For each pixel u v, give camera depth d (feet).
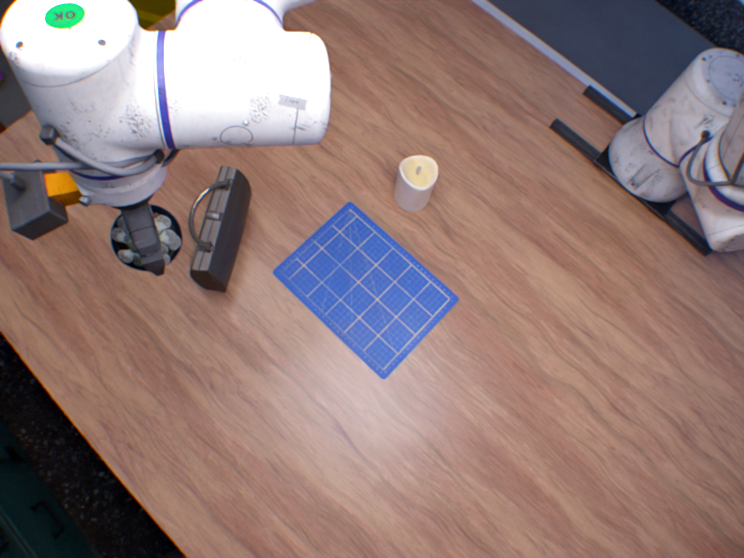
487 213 3.508
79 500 5.326
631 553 2.850
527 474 2.971
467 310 3.277
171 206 3.394
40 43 1.106
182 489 2.839
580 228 3.513
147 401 2.983
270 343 3.138
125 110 1.290
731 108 2.675
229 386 3.041
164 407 2.978
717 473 3.022
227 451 2.921
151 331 3.119
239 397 3.024
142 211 1.795
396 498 2.891
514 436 3.038
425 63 3.897
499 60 3.952
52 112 1.231
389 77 3.834
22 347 3.036
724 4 8.363
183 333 3.126
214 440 2.936
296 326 3.181
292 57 1.363
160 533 5.263
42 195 1.595
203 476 2.869
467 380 3.132
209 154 3.536
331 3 4.047
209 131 1.389
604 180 3.652
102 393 2.981
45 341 3.058
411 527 2.844
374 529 2.831
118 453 2.878
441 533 2.842
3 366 5.729
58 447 5.487
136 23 1.214
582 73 3.977
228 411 2.994
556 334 3.258
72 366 3.020
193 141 1.417
